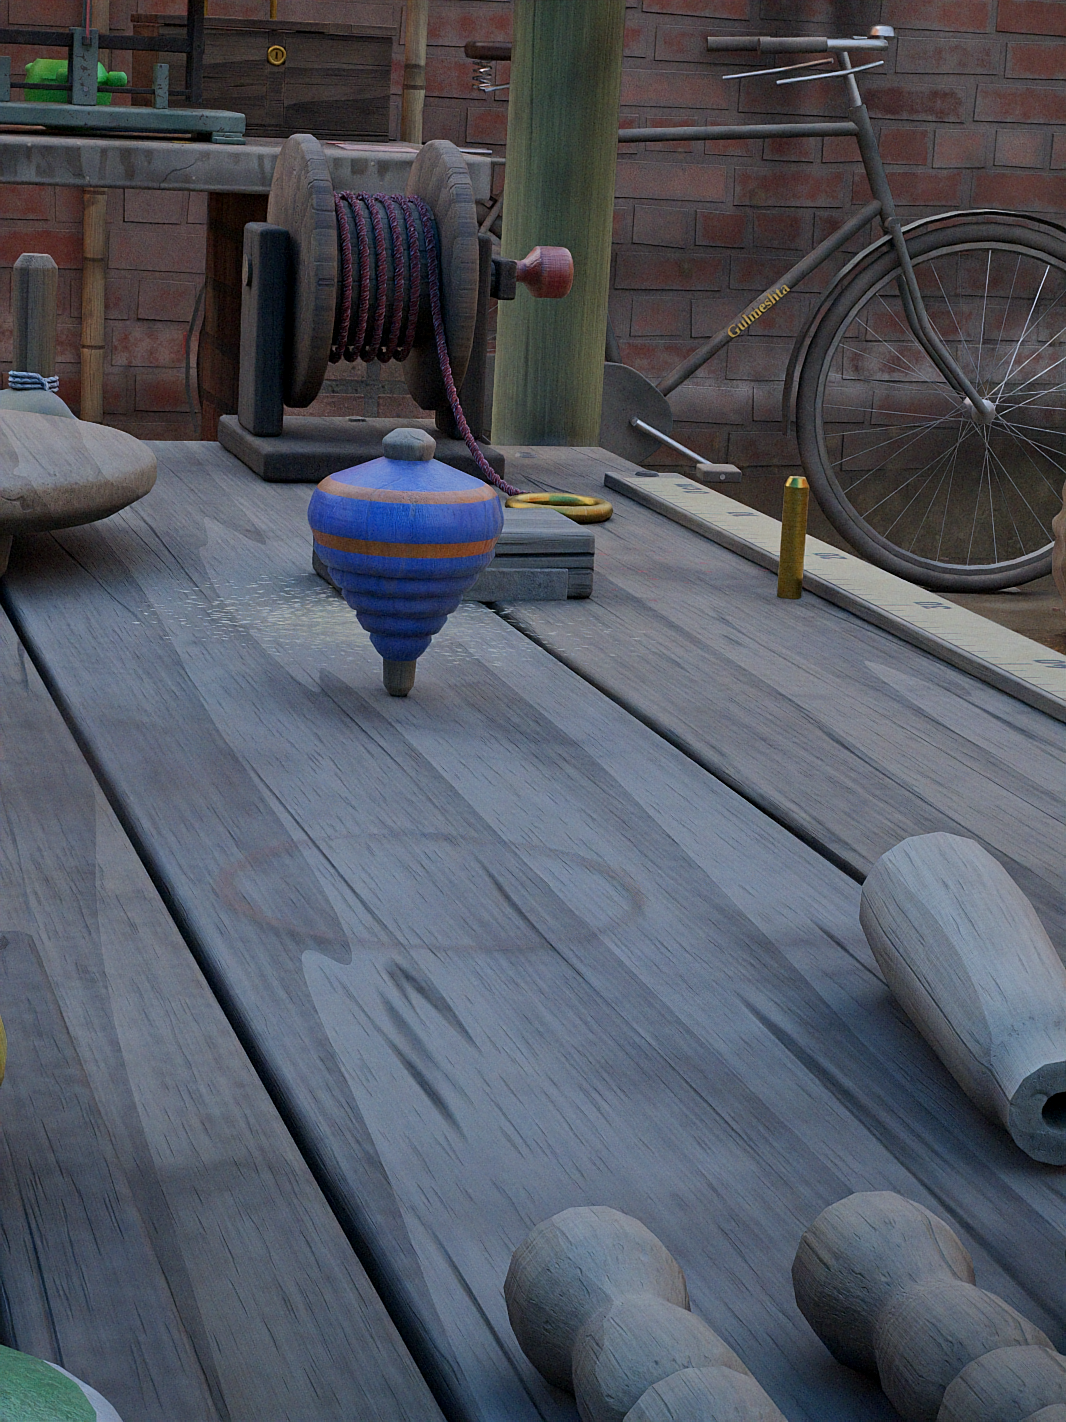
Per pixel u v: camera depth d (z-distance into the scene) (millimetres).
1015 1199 524
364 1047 585
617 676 943
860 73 6058
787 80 5411
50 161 3944
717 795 800
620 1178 524
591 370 1522
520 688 920
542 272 1420
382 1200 509
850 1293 437
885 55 6062
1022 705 932
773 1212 513
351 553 871
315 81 4420
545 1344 427
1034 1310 478
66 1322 366
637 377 5724
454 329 1323
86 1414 279
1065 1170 540
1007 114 6155
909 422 6245
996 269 6219
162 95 4121
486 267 1357
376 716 872
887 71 6072
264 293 1334
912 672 974
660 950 659
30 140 3934
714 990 633
